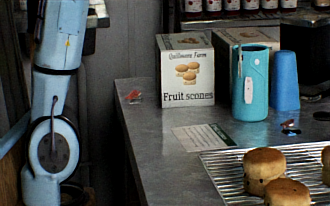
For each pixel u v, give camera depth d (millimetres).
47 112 1550
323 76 1761
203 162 1328
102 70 3491
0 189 1541
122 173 3251
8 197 1579
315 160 1328
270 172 1156
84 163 3504
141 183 1316
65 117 1559
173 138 1532
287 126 1533
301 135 1526
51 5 1532
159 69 1769
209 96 1742
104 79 3499
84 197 1643
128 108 1743
